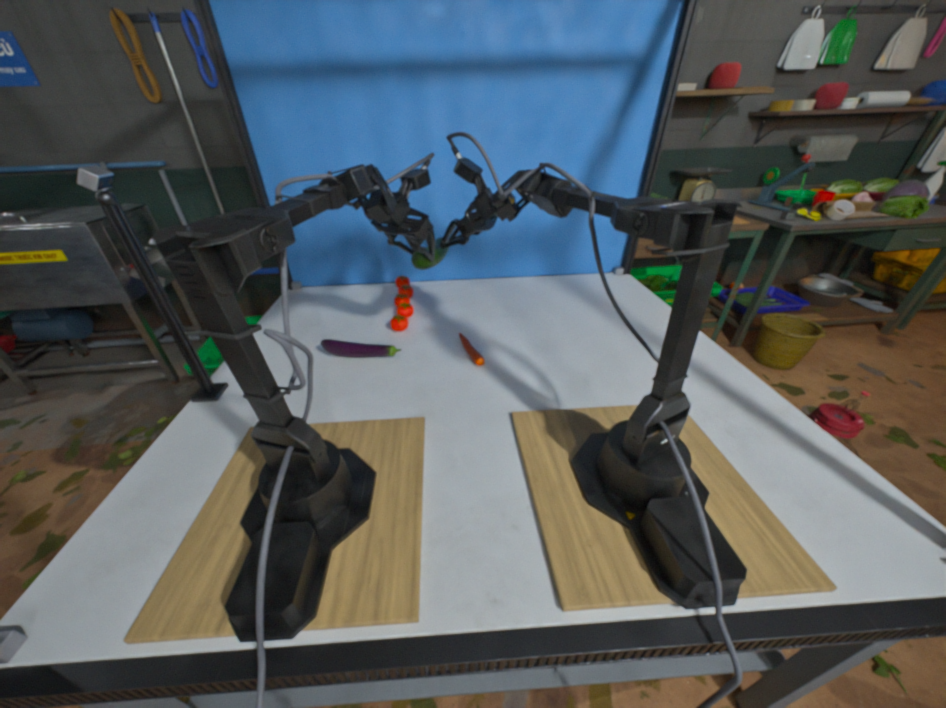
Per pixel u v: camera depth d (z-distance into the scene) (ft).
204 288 1.164
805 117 7.039
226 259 1.149
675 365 1.573
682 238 1.336
